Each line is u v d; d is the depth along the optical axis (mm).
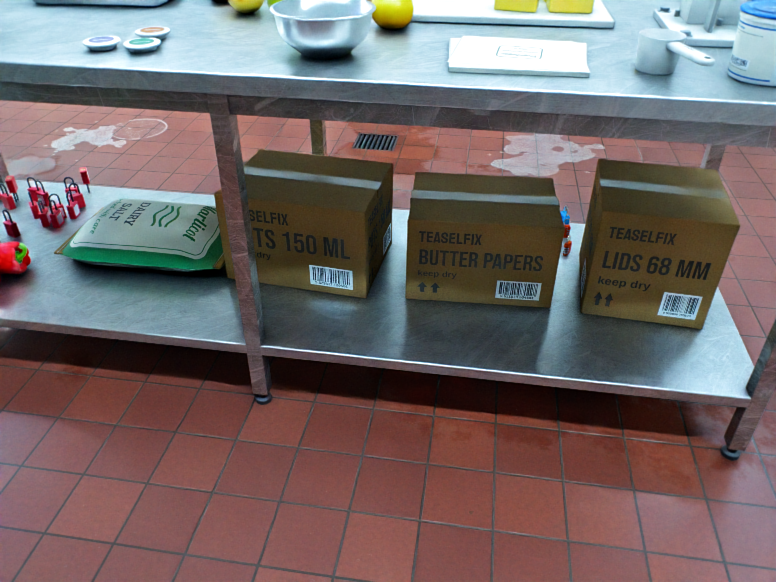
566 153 3015
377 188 1690
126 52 1281
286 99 1220
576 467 1532
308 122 3320
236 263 1446
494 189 1734
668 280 1578
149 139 3131
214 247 1831
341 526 1400
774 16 1063
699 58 1061
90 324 1643
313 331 1624
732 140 1136
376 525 1403
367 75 1168
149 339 1623
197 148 3046
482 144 3097
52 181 2756
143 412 1671
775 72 1111
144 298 1735
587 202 2620
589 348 1575
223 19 1504
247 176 1747
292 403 1699
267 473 1514
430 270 1676
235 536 1379
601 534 1387
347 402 1703
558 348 1574
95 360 1833
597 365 1525
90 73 1216
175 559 1336
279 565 1326
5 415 1660
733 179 2798
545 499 1459
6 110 3443
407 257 1662
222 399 1710
